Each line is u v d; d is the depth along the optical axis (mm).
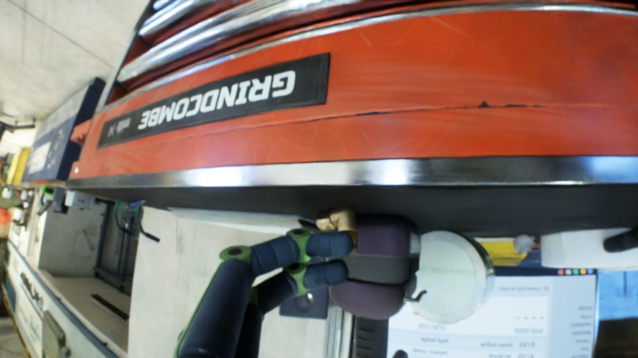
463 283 281
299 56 153
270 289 112
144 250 1702
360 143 120
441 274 309
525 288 519
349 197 141
